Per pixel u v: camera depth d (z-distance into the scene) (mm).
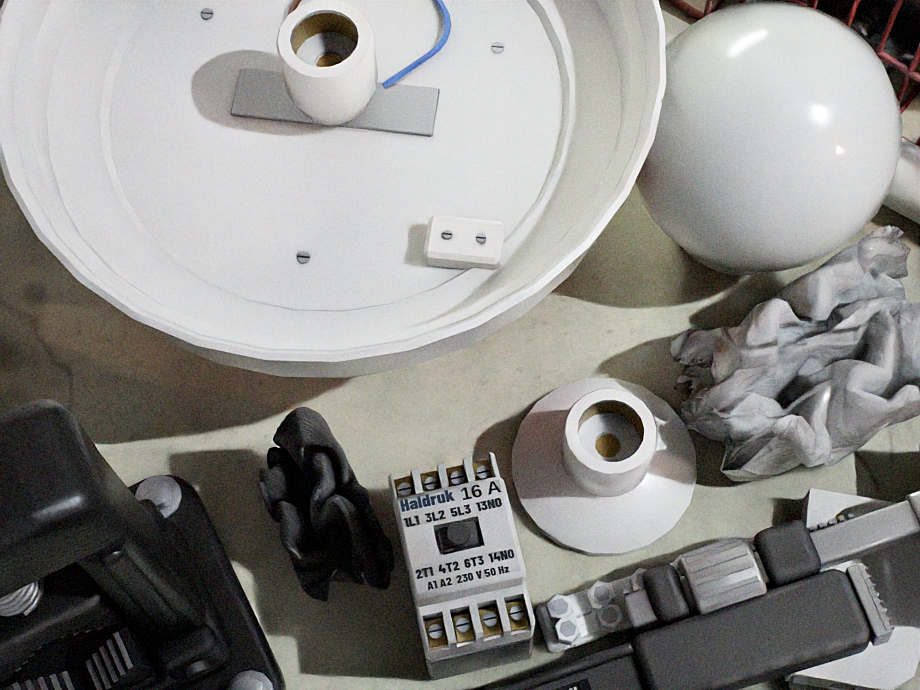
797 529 642
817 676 645
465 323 590
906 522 641
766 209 639
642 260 743
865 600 627
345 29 650
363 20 638
